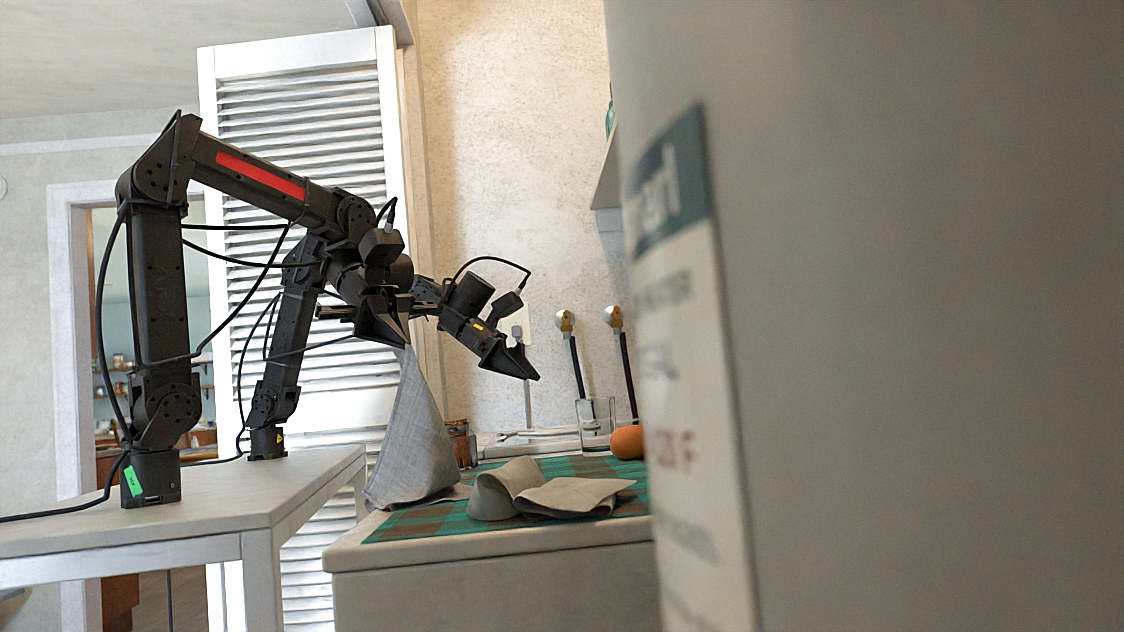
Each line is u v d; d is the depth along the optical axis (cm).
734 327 19.9
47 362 340.8
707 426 21.3
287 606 188.5
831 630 17.1
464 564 70.0
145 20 274.6
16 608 331.6
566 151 227.5
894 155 15.3
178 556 71.2
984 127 13.9
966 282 14.2
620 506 77.7
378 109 208.9
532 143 227.2
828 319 16.8
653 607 70.3
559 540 70.5
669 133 22.5
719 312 20.3
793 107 17.5
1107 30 12.4
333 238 108.6
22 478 336.3
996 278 13.8
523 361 141.9
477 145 226.5
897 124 15.2
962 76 14.2
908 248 15.1
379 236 99.0
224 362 193.2
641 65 24.6
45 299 343.1
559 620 69.9
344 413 190.4
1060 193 12.9
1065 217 12.9
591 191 226.7
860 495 16.3
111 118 351.1
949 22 14.3
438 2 229.7
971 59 14.0
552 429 189.1
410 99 214.6
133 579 399.0
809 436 17.5
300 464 126.7
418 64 220.6
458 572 69.9
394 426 96.4
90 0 258.4
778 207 18.0
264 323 200.7
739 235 19.5
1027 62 13.3
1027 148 13.3
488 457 145.7
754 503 19.5
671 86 22.4
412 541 70.2
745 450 19.7
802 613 18.0
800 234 17.5
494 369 133.7
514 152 226.8
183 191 90.6
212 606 159.1
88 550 70.2
